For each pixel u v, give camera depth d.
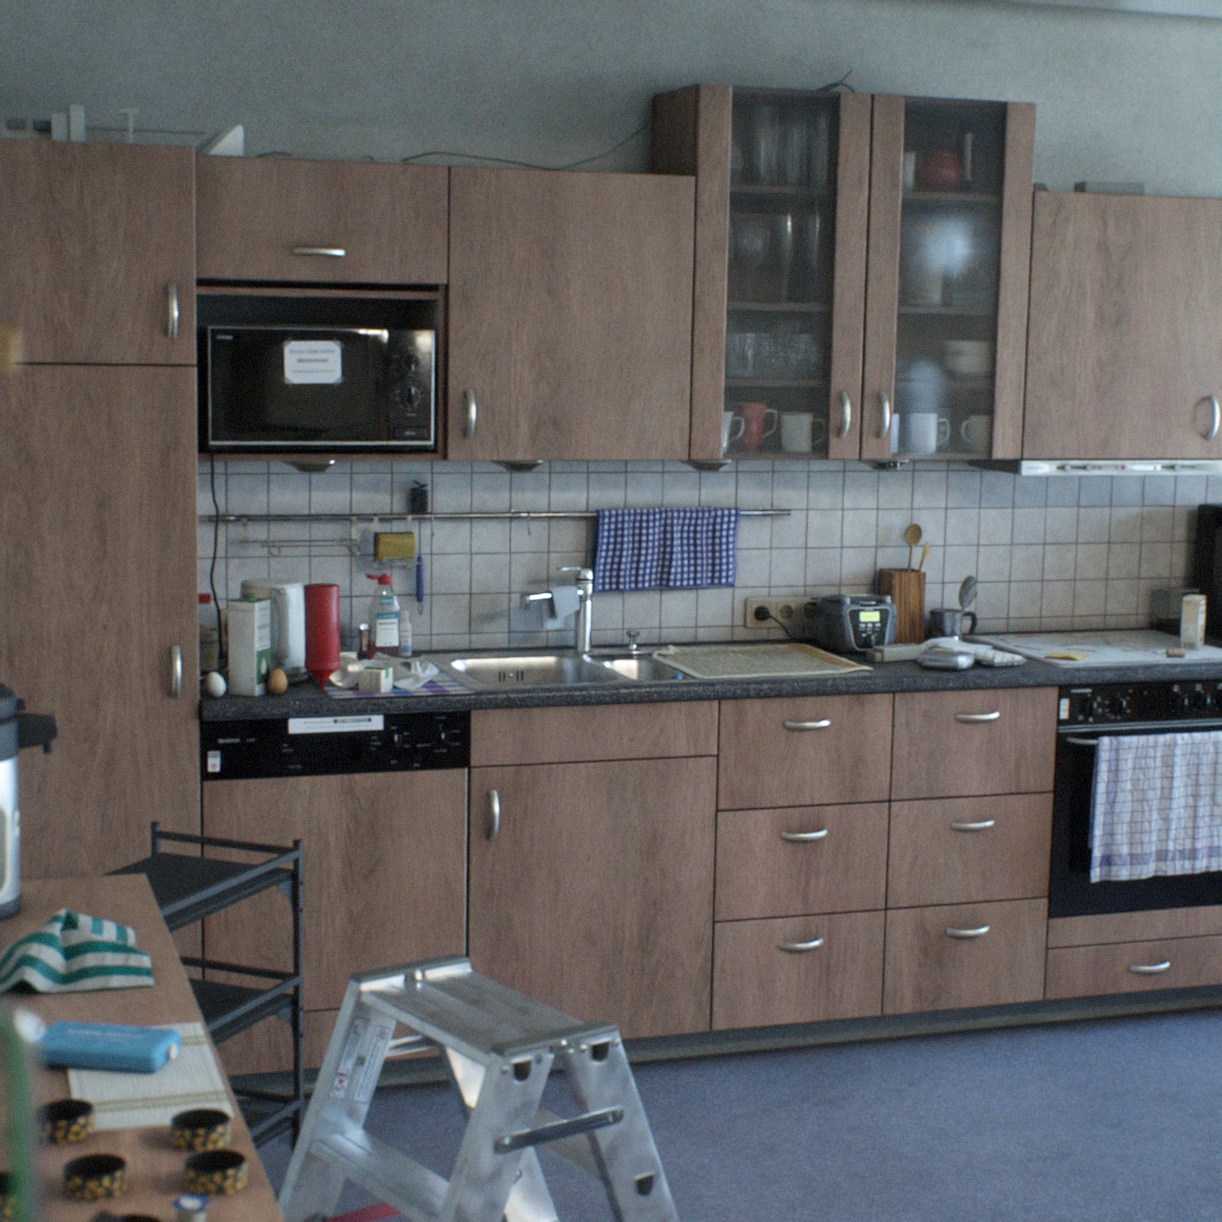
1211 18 5.703
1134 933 5.345
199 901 3.931
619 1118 3.042
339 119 5.013
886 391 5.183
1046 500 5.743
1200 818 5.288
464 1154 2.904
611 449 4.982
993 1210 4.264
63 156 4.277
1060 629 5.812
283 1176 4.366
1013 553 5.733
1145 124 5.685
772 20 5.315
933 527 5.646
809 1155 4.529
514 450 4.908
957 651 5.146
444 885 4.749
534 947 4.838
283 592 4.683
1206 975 5.431
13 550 4.354
